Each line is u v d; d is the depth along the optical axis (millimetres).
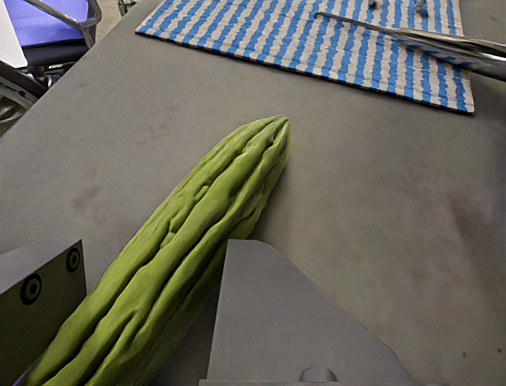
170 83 209
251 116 197
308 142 188
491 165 189
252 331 63
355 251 151
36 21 751
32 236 144
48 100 193
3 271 87
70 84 202
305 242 152
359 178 176
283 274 87
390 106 212
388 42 249
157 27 240
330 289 140
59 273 99
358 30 256
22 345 83
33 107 189
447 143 196
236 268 90
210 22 248
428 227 162
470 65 224
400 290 142
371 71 226
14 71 697
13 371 80
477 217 167
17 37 745
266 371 53
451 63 233
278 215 159
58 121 184
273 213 160
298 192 168
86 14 838
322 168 178
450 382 123
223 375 51
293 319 67
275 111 201
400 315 136
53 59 759
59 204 154
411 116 208
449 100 214
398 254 152
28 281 85
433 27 269
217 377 51
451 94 218
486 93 227
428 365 126
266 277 85
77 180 163
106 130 183
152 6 261
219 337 61
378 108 210
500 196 176
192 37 236
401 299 140
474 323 137
